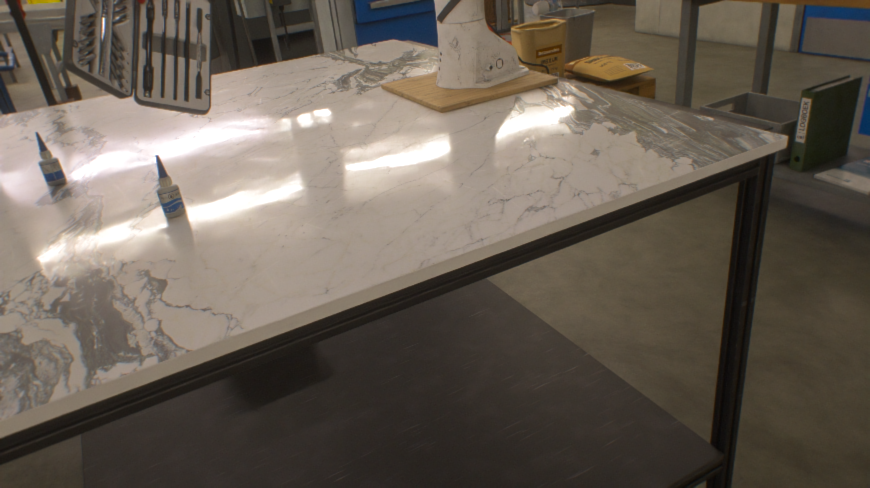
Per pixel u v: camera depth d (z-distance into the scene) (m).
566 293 2.350
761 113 2.981
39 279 0.876
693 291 2.279
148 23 0.798
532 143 1.152
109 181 1.206
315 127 1.384
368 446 1.459
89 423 0.674
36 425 0.649
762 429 1.691
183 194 1.107
